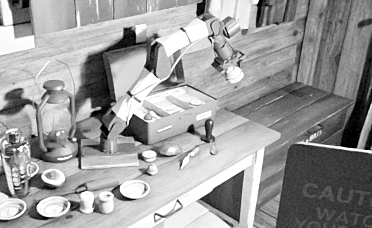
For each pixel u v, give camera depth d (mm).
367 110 3030
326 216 866
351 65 3142
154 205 1550
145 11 1961
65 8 1692
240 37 2736
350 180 826
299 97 3078
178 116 1924
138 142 1904
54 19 1675
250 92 3010
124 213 1507
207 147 1892
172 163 1777
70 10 1709
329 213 862
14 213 1474
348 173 822
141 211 1519
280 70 3181
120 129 1753
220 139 1954
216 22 1764
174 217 2342
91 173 1697
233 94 2881
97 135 1940
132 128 1935
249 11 2505
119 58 2025
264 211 2749
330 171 826
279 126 2707
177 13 2286
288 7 2741
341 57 3173
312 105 2977
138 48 2080
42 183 1632
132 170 1724
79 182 1645
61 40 1866
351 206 848
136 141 1910
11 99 1795
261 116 2811
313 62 3273
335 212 859
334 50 3193
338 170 823
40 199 1531
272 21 2709
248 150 1885
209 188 1846
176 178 1691
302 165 832
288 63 3230
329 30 3176
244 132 2016
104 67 2069
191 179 1689
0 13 1646
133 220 1493
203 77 2611
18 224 1443
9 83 1770
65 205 1511
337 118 3033
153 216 1641
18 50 1721
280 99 3038
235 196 2606
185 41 1752
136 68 2081
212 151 1860
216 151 1861
